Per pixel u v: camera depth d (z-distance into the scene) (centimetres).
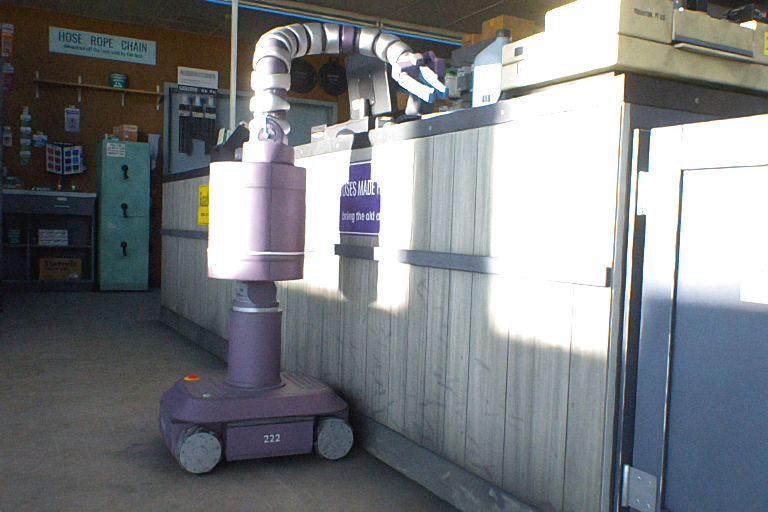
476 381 175.8
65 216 703.8
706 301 125.9
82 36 701.1
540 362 155.3
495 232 169.3
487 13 650.5
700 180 127.0
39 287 664.2
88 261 703.2
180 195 452.7
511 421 163.9
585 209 143.6
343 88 829.0
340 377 244.4
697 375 127.4
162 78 738.9
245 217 207.2
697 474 127.4
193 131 748.3
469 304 178.4
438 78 234.6
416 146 200.9
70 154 694.7
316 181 262.8
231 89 518.8
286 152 216.5
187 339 426.7
